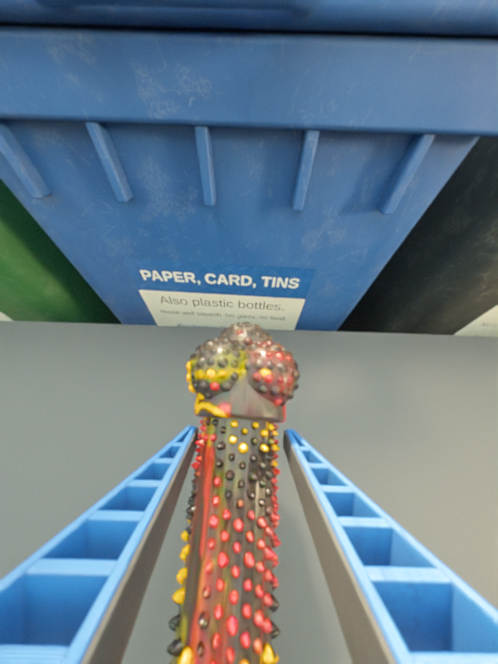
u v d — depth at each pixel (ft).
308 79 0.510
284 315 1.327
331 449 0.596
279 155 0.677
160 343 0.808
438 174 0.696
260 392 0.277
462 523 0.504
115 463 0.566
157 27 0.489
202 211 0.836
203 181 0.704
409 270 1.384
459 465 0.578
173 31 0.473
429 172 0.689
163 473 0.235
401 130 0.571
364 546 0.165
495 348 0.823
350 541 0.165
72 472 0.552
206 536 0.237
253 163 0.698
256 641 0.208
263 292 1.175
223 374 0.273
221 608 0.209
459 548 0.478
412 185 0.721
